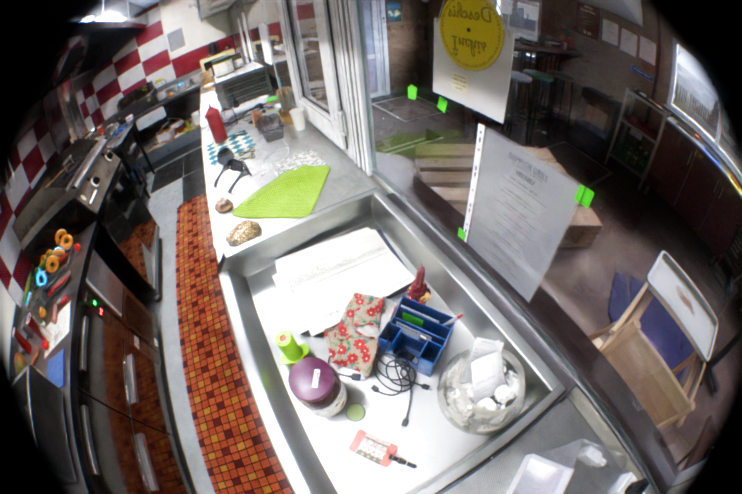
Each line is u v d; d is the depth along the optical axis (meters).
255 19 2.886
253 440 1.172
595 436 0.436
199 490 0.982
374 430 0.553
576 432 0.453
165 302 1.720
